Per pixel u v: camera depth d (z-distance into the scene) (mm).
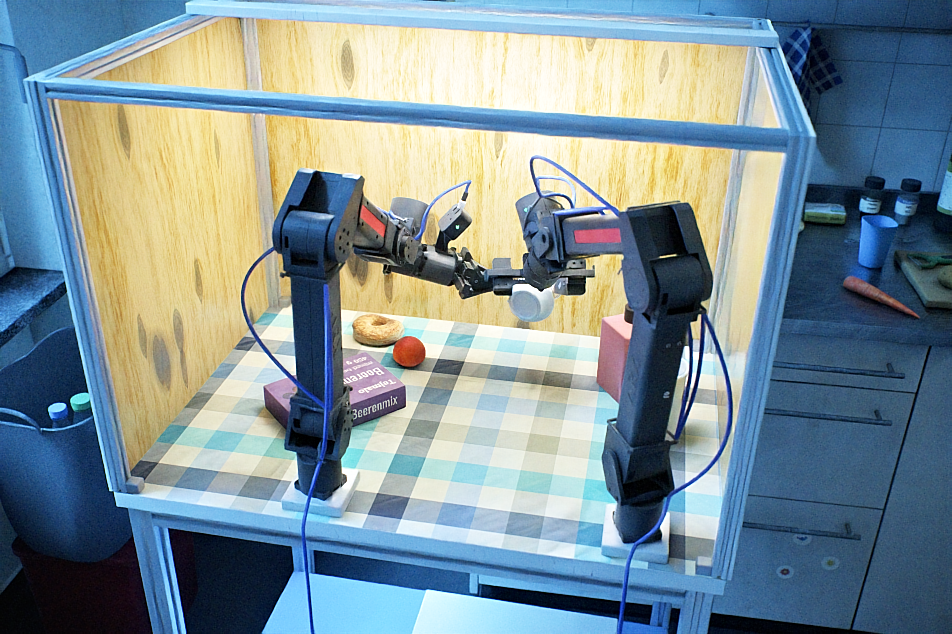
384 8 1544
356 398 1490
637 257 1066
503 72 1571
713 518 1320
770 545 2088
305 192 1230
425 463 1419
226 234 1628
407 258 1429
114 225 1279
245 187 1685
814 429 1935
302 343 1238
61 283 2170
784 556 2097
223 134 1576
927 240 2151
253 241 1745
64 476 1826
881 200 2208
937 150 2234
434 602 1869
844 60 2172
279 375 1630
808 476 1990
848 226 2216
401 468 1407
